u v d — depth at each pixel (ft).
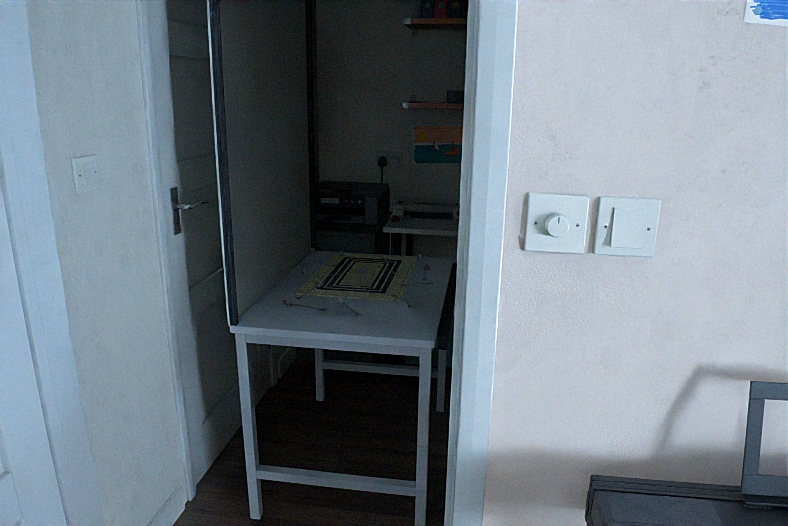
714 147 2.613
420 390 5.564
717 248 2.739
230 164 5.422
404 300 6.381
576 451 3.154
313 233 8.117
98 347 4.933
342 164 11.074
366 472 7.254
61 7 4.209
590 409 3.071
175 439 6.328
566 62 2.606
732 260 2.744
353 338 5.470
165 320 6.004
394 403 8.881
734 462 3.038
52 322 3.881
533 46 2.608
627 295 2.868
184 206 6.014
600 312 2.913
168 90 5.788
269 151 6.389
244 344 5.692
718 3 2.443
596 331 2.944
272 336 5.622
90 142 4.669
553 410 3.104
